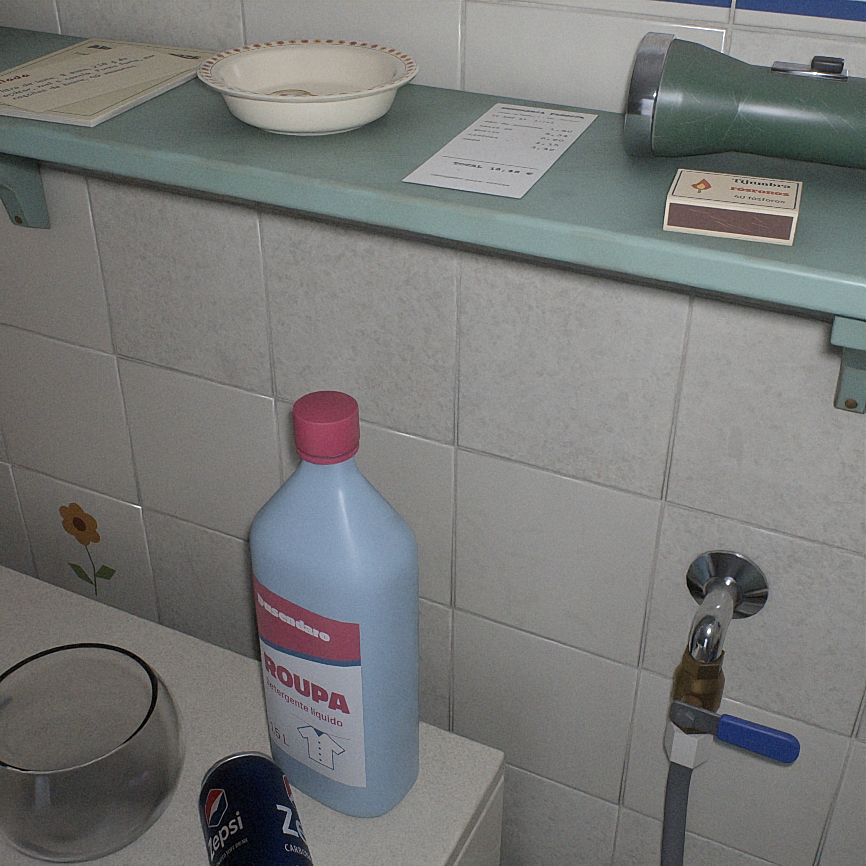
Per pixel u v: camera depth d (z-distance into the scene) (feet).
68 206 2.763
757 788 2.702
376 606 2.176
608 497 2.474
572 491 2.510
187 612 3.371
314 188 1.733
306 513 2.163
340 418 2.068
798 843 2.731
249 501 3.002
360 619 2.182
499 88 2.118
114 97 2.042
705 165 1.789
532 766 3.024
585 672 2.765
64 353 3.040
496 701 2.961
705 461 2.318
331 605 2.178
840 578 2.314
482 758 2.662
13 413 3.270
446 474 2.648
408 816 2.521
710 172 1.618
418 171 1.755
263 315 2.657
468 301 2.384
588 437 2.418
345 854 2.436
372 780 2.436
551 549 2.620
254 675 2.888
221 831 2.281
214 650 2.964
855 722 2.480
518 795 3.110
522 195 1.668
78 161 1.920
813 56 1.849
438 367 2.504
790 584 2.375
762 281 1.489
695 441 2.306
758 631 2.473
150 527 3.247
